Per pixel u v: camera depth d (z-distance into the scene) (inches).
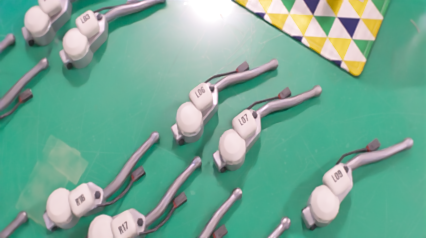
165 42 23.06
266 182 20.62
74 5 23.98
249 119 20.11
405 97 21.57
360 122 21.29
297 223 20.00
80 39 21.81
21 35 23.57
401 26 22.74
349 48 22.32
